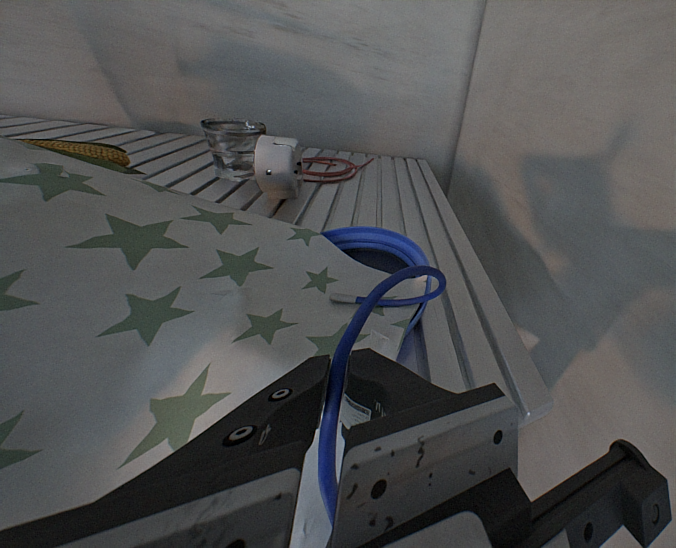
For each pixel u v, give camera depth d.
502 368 0.225
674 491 0.219
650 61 0.258
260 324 0.174
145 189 0.202
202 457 0.050
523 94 0.486
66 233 0.144
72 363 0.128
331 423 0.088
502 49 0.583
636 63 0.272
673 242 0.229
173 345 0.153
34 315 0.124
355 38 0.634
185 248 0.186
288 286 0.217
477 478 0.051
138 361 0.143
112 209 0.168
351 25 0.618
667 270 0.233
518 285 0.468
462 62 0.760
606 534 0.053
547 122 0.412
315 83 0.649
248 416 0.062
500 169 0.561
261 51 0.580
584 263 0.325
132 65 0.518
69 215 0.150
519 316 0.459
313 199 0.419
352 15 0.609
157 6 0.492
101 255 0.150
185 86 0.562
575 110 0.354
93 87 0.513
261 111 0.636
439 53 0.724
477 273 0.323
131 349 0.144
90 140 0.411
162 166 0.386
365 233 0.315
